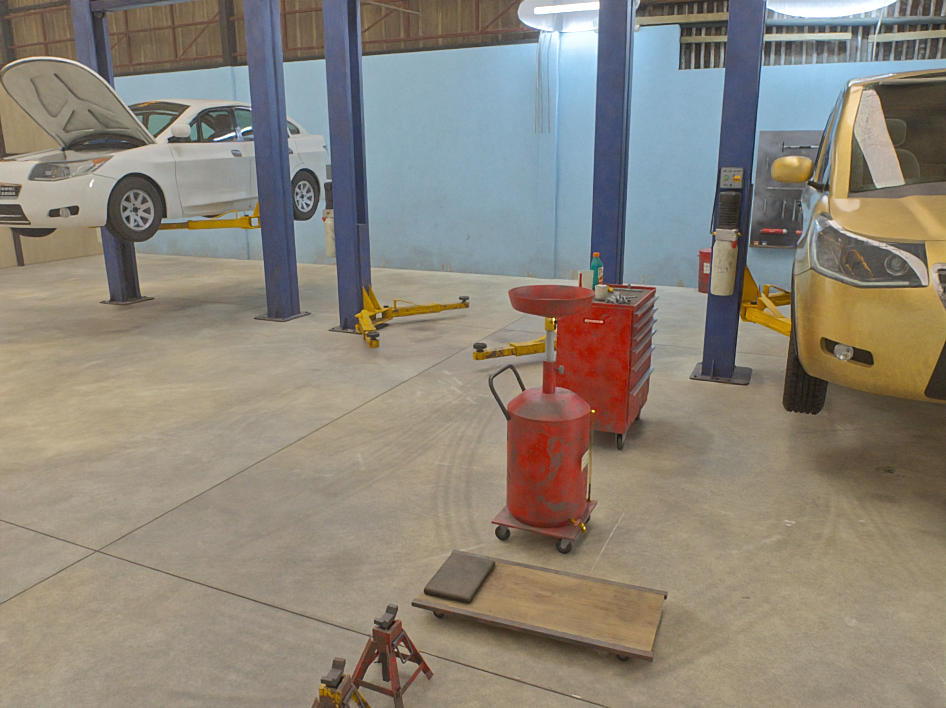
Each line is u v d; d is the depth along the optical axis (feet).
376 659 8.410
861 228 11.160
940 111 22.402
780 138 29.591
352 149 23.211
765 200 30.366
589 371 14.166
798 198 29.876
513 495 10.808
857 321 10.770
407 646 8.003
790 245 30.457
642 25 30.944
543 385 10.626
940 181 11.734
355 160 24.168
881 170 16.148
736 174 17.359
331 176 23.612
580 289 10.657
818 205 12.591
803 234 12.672
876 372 10.745
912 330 10.281
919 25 27.329
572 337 14.135
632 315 13.609
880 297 10.513
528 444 10.368
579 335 14.065
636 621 8.644
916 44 27.529
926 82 13.378
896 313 10.382
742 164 17.578
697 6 30.453
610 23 18.870
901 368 10.477
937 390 10.354
